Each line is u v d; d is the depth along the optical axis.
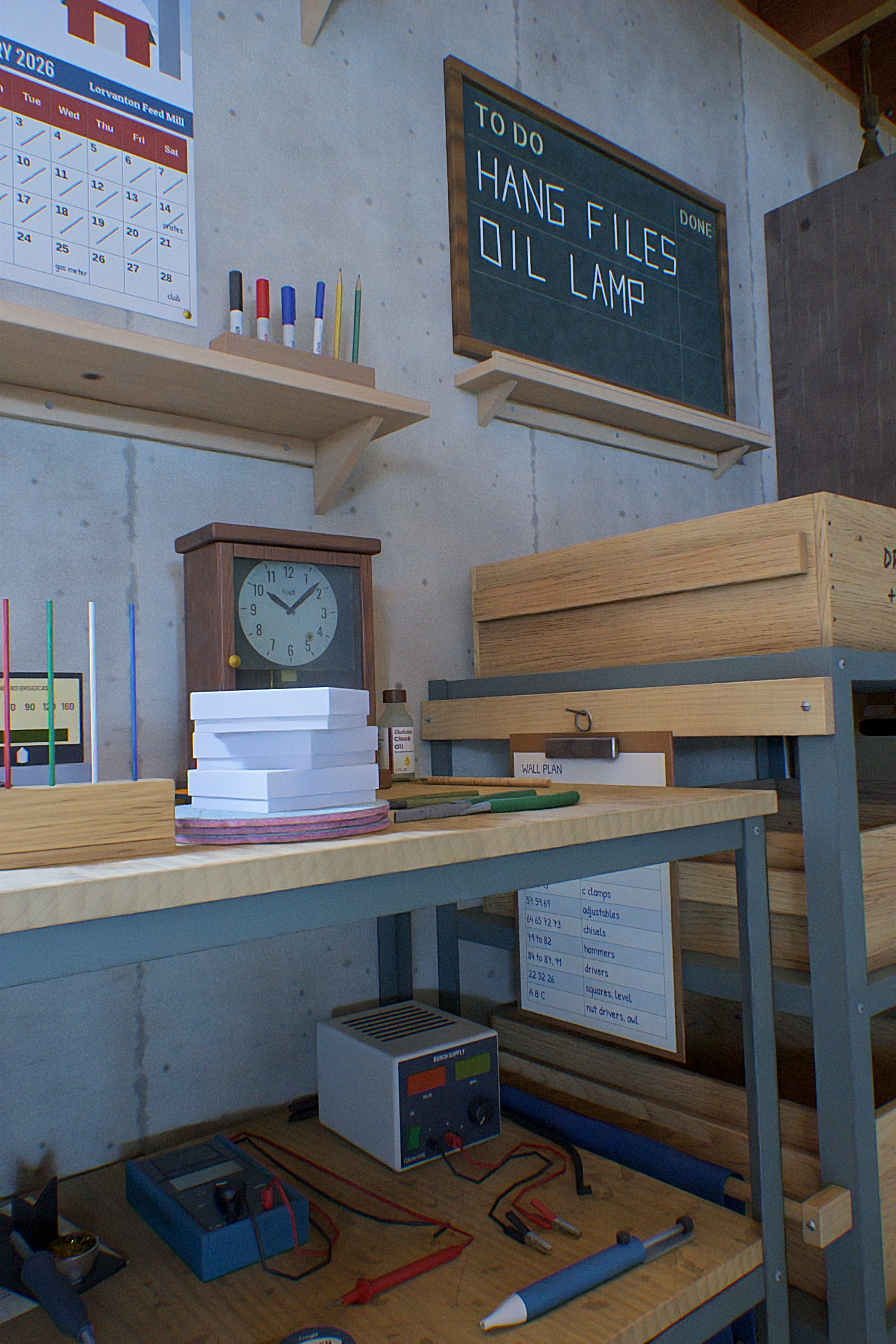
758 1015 0.802
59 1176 0.953
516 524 1.412
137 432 1.037
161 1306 0.728
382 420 1.108
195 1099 1.047
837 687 0.861
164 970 1.034
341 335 1.232
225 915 0.506
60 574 0.989
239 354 1.063
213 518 1.102
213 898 0.491
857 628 0.938
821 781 0.862
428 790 0.968
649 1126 1.043
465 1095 0.967
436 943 1.271
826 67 2.319
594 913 1.031
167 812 0.541
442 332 1.342
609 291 1.571
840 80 2.360
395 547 1.267
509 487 1.407
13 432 0.968
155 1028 1.023
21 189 0.986
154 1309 0.725
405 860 0.569
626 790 0.881
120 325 1.045
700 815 0.755
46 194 1.002
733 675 0.934
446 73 1.366
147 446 1.057
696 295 1.726
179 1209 0.801
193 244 1.106
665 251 1.675
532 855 0.651
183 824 0.569
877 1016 1.197
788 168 1.971
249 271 1.152
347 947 1.182
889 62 2.319
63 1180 0.955
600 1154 0.987
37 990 0.950
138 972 1.015
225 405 1.044
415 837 0.576
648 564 1.050
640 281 1.624
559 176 1.509
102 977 0.991
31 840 0.500
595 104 1.586
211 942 0.500
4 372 0.928
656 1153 0.937
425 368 1.318
